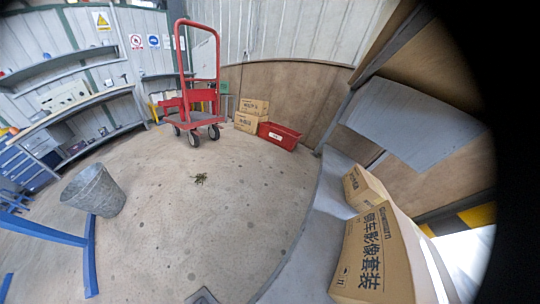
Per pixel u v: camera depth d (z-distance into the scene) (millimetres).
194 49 1104
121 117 1374
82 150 842
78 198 213
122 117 1388
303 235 208
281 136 851
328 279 122
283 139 848
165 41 838
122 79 936
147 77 1052
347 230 181
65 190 221
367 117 202
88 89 626
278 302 117
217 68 454
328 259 153
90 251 248
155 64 1091
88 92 631
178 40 229
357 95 230
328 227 210
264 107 892
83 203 238
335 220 221
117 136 1526
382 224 82
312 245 186
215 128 826
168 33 742
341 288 84
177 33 200
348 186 283
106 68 642
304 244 192
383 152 292
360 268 79
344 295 69
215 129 831
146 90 1362
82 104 529
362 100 183
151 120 1864
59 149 694
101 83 740
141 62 922
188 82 1762
